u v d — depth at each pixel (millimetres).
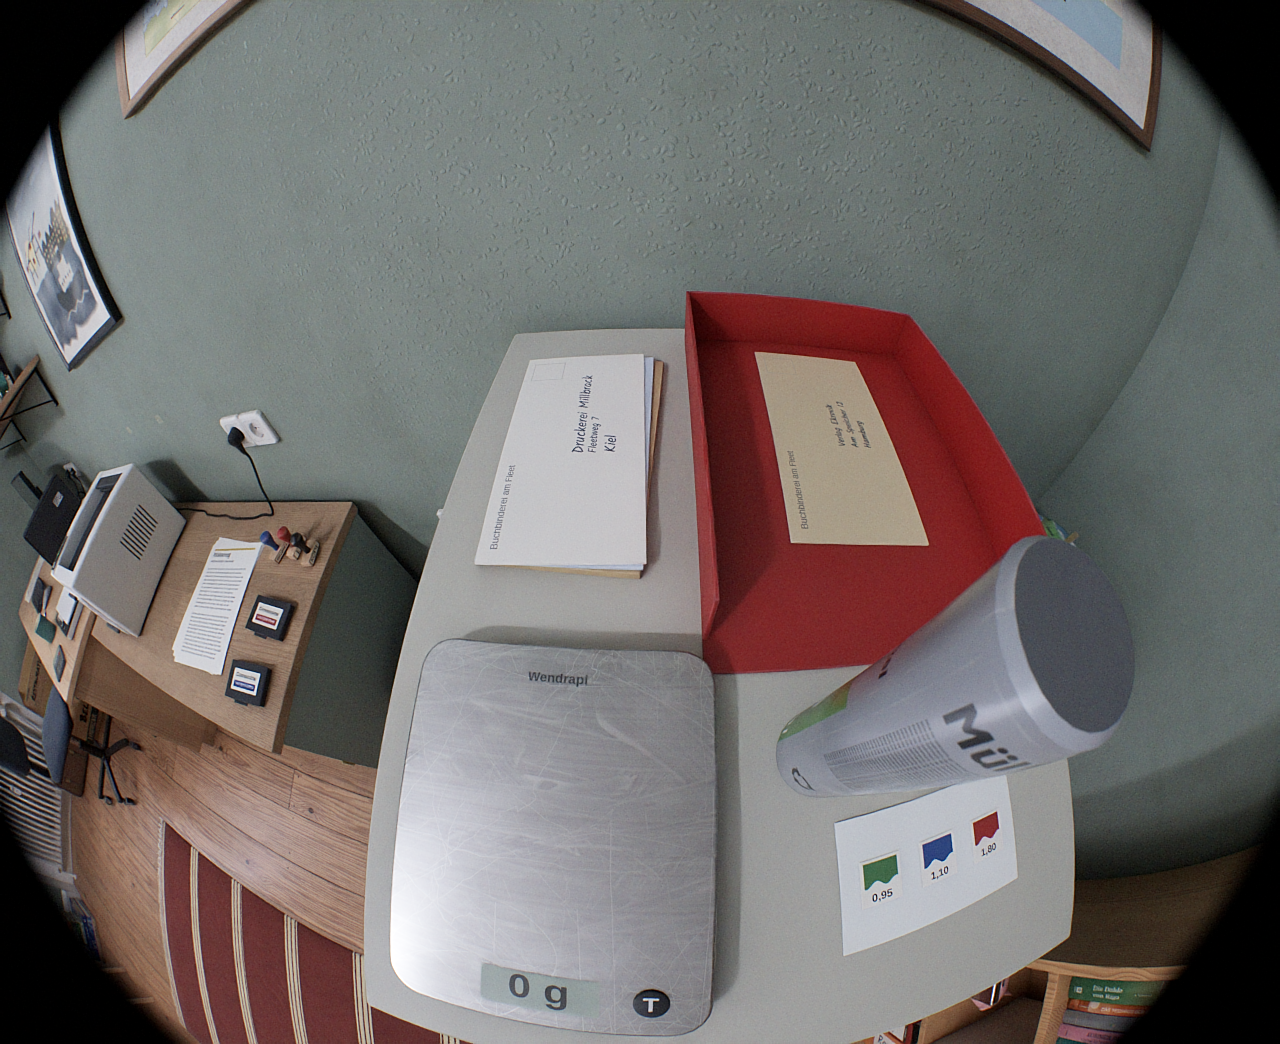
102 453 605
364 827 906
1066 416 512
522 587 273
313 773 984
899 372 407
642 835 170
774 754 207
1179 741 224
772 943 141
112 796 587
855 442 339
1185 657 264
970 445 301
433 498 766
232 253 330
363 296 429
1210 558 238
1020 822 153
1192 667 242
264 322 430
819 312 394
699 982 120
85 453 592
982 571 262
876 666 124
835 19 181
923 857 156
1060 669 52
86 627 474
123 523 490
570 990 117
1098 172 192
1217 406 208
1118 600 58
